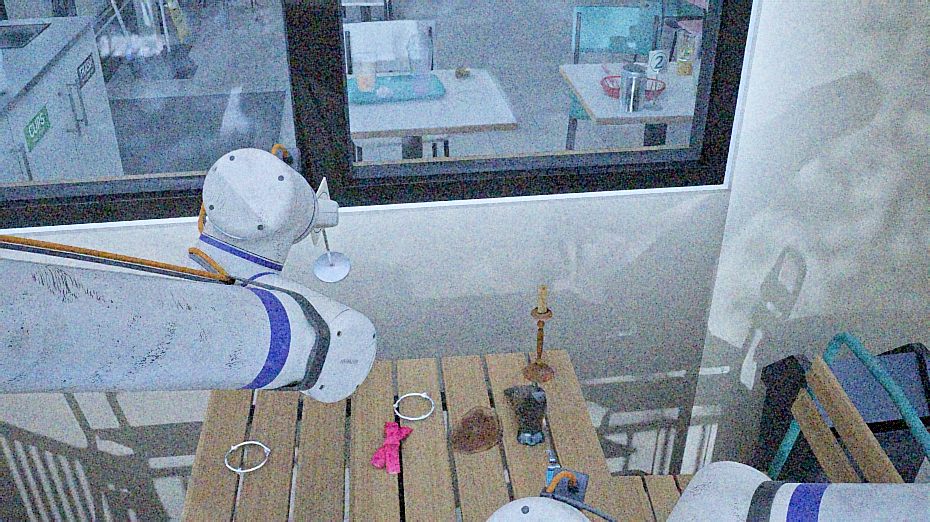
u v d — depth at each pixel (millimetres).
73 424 1925
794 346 2131
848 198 1928
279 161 886
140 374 652
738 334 2083
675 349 2077
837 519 666
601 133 4631
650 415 2175
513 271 1892
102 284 627
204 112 4914
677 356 2089
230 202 876
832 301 2076
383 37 3535
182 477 2050
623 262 1924
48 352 575
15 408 1880
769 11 1673
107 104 3240
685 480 1705
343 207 1798
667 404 2165
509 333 1977
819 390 1544
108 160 3208
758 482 763
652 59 2733
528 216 1827
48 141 2578
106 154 3187
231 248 905
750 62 1734
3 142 2238
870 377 1859
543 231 1852
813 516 680
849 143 1855
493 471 1347
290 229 935
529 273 1901
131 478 2029
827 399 1513
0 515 2029
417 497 1297
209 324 700
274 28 6601
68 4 4865
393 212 1778
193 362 690
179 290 693
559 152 2012
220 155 4345
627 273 1941
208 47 6130
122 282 647
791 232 1952
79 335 594
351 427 1438
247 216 876
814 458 1837
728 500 741
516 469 1351
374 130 2636
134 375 648
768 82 1751
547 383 1545
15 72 2487
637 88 2743
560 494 842
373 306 1884
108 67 5503
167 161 4277
